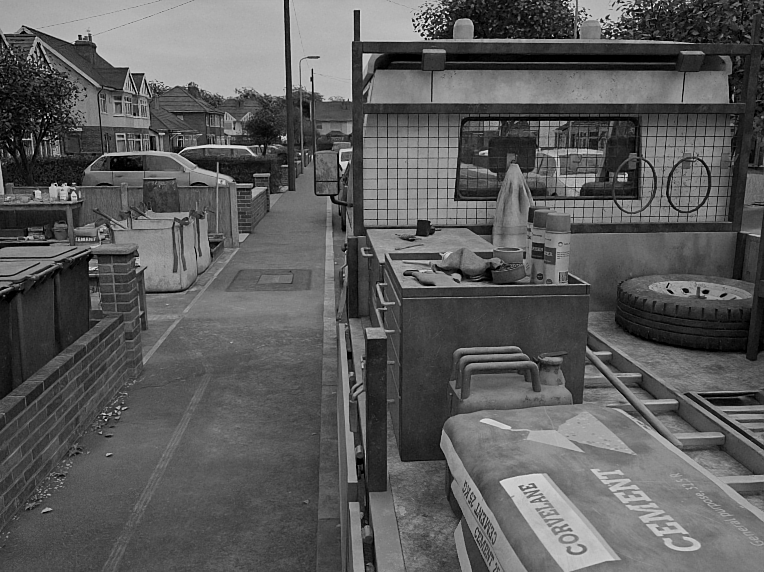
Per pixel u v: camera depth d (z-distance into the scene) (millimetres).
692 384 2471
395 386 1963
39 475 3625
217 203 11311
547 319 1821
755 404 2284
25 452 3465
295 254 10896
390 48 3173
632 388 2433
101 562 2960
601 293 3502
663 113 3325
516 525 991
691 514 989
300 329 6590
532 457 1168
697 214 3470
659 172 3460
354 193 3306
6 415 3273
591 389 2425
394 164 3361
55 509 3387
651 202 3441
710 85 3383
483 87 3311
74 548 3062
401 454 1878
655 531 944
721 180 3491
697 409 2077
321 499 3468
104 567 2926
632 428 1286
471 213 3440
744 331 2792
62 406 3950
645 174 3458
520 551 949
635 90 3363
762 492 1716
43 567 2927
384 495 1705
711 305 2808
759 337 2712
